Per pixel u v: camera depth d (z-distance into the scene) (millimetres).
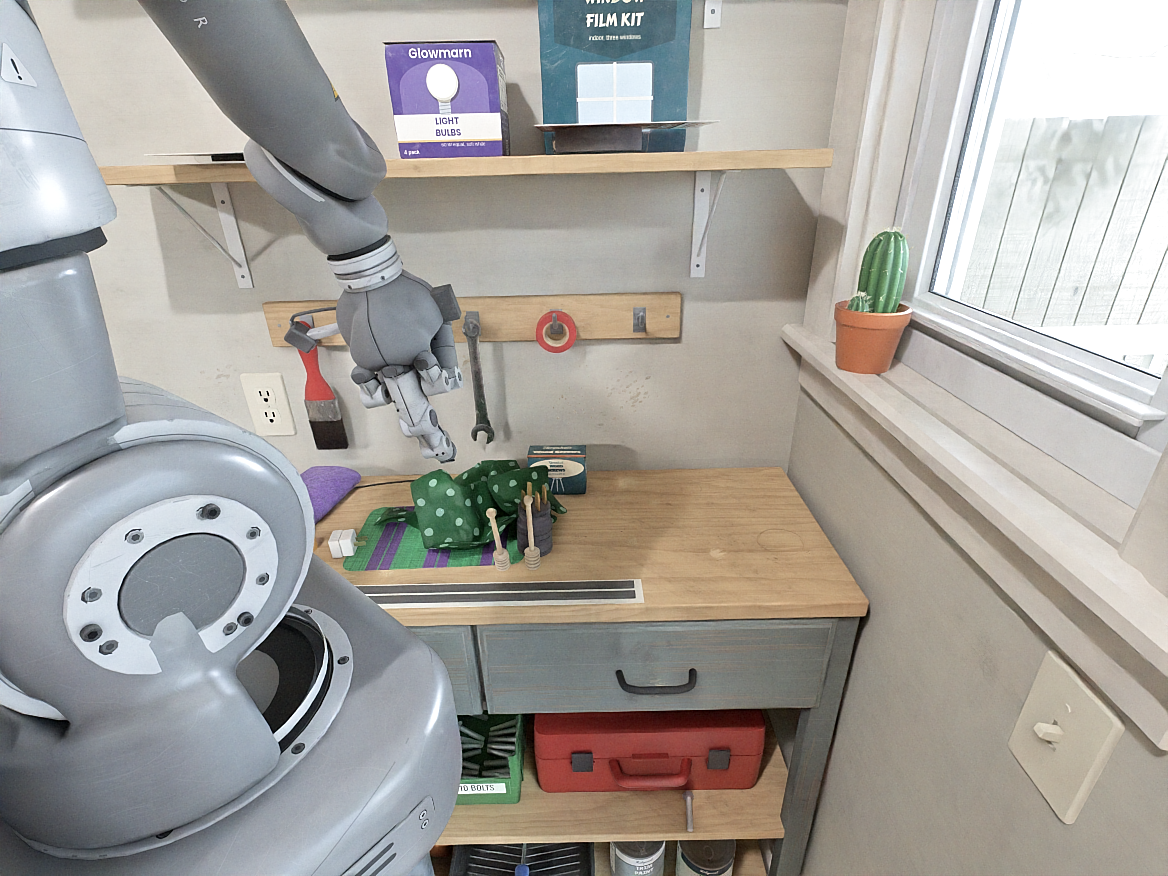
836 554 798
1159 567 353
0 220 166
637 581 755
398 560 805
